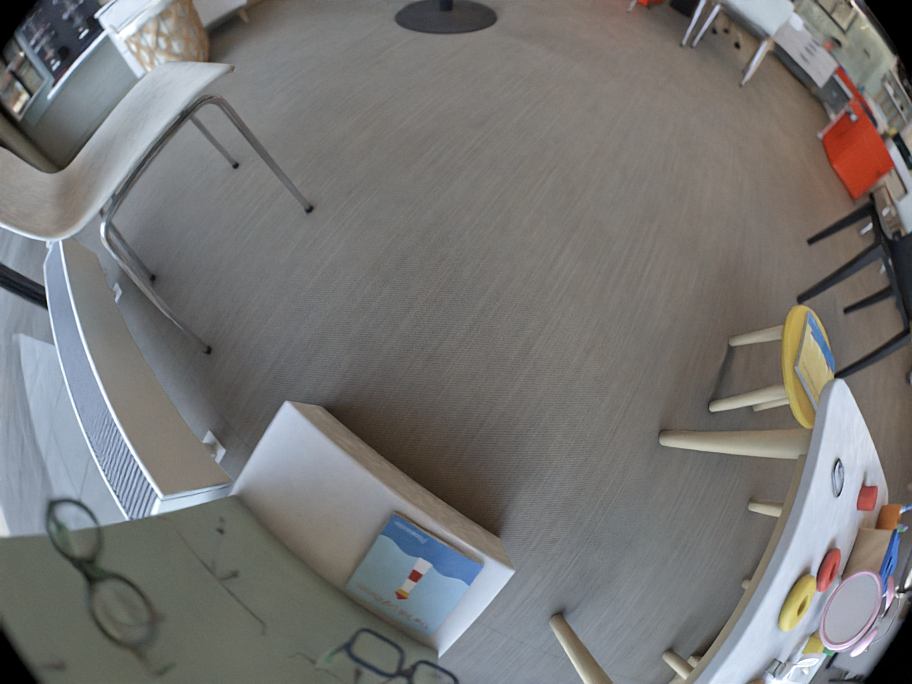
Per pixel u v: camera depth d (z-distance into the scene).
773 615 0.140
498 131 0.814
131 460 0.330
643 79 0.926
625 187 0.778
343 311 0.694
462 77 0.877
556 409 0.649
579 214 0.752
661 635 0.508
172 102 0.297
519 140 0.807
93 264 0.582
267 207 0.760
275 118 0.848
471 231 0.737
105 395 0.349
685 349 0.676
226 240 0.741
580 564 0.572
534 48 0.938
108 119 0.323
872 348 0.676
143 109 0.314
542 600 0.555
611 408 0.648
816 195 0.867
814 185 0.886
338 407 0.649
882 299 0.446
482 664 0.515
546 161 0.790
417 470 0.622
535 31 0.979
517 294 0.703
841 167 0.891
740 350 0.676
